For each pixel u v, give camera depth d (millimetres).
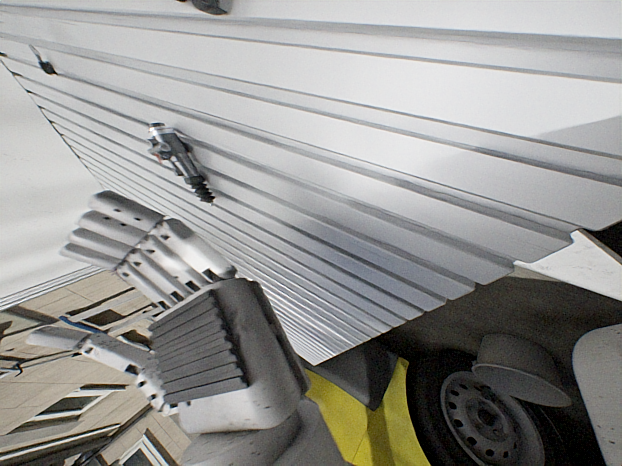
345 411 876
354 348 1088
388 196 131
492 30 71
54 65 269
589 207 85
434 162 105
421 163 109
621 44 61
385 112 112
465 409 971
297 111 128
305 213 190
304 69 110
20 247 565
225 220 288
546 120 77
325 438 92
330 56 100
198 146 212
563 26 63
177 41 143
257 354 92
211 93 156
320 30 105
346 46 103
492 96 80
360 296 228
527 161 87
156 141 201
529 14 65
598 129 72
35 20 224
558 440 912
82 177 557
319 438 89
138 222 107
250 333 97
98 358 142
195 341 101
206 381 96
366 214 149
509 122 82
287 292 335
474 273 133
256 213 232
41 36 239
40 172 499
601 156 82
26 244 570
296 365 104
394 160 115
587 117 71
